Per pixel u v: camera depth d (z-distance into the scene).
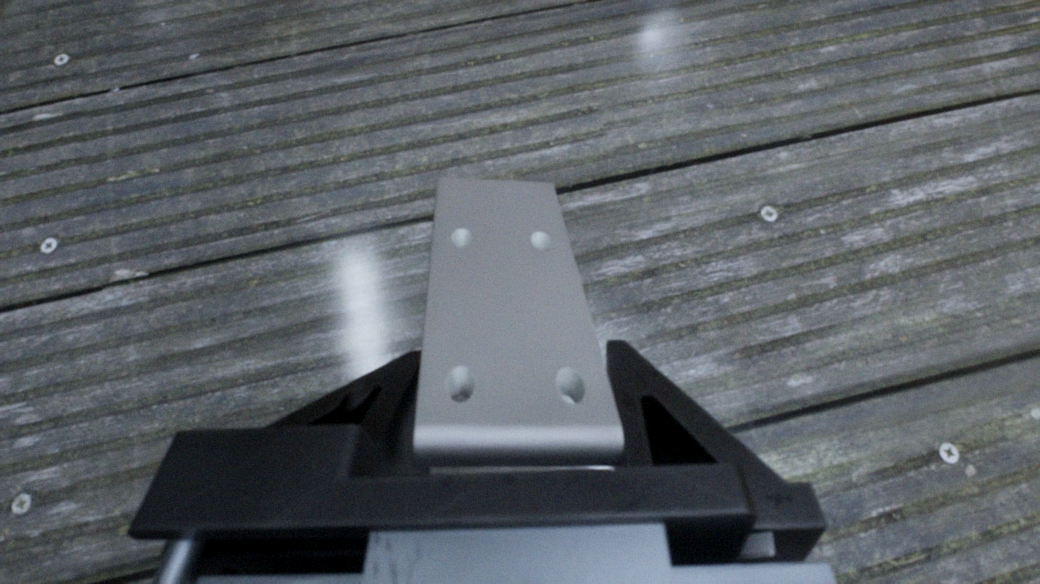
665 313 0.383
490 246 0.157
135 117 0.458
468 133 0.445
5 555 0.331
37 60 0.486
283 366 0.374
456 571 0.072
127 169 0.438
